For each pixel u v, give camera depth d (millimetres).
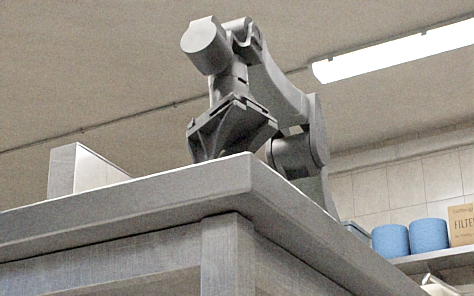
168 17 3960
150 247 916
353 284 1096
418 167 4930
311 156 1503
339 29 4062
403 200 4902
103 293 1116
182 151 5179
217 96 1291
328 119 4846
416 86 4537
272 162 1529
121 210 894
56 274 963
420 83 4510
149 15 3944
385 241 4590
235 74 1312
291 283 972
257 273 907
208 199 851
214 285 853
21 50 4187
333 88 4544
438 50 4069
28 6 3872
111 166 3737
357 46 4181
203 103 4668
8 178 5488
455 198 4763
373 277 1077
